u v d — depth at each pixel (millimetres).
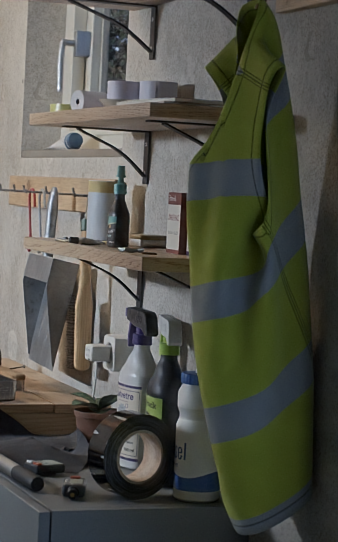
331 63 2246
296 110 2350
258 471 2186
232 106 2184
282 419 2192
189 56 2762
